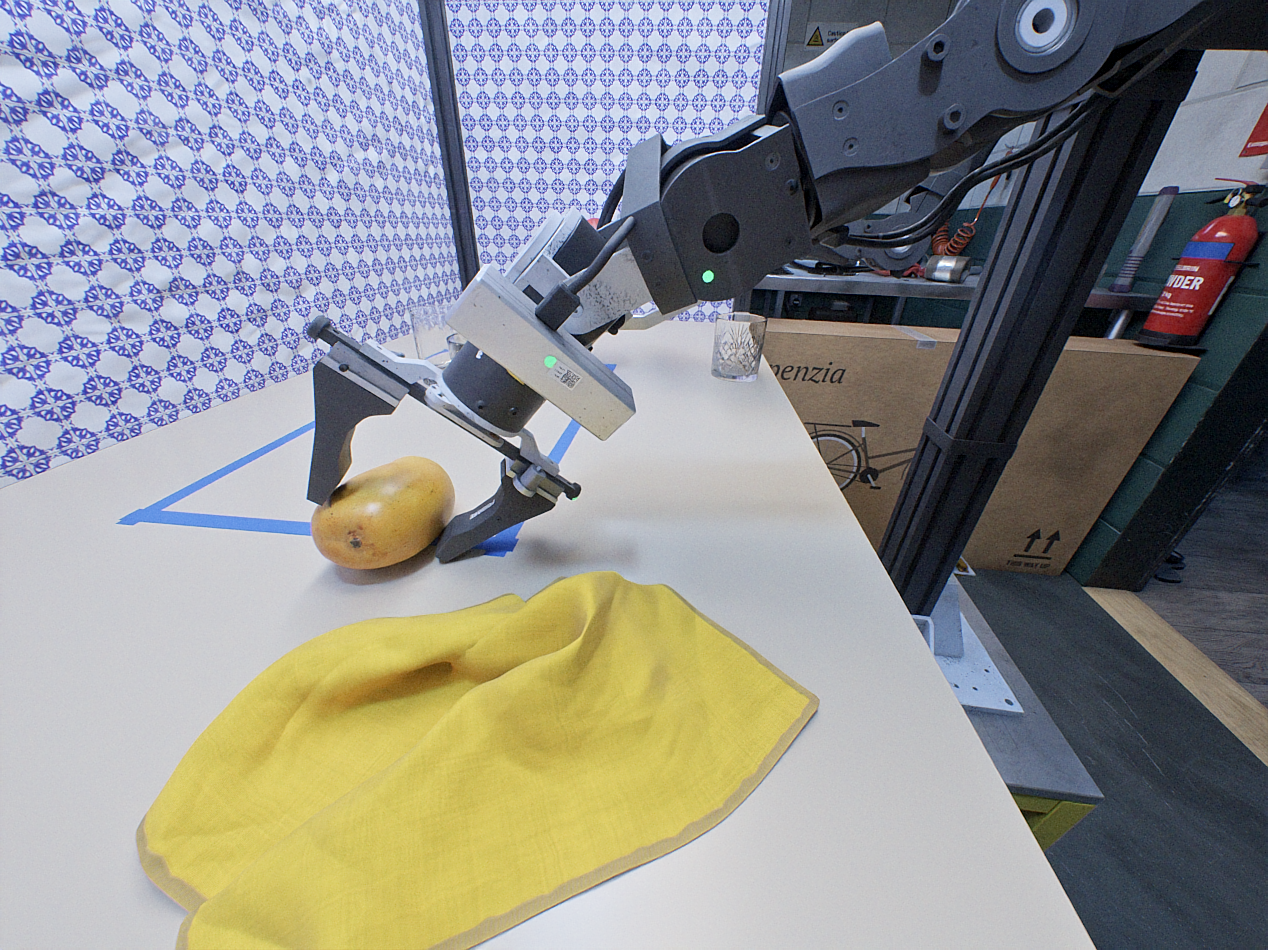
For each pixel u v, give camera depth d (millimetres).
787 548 325
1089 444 1212
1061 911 150
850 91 173
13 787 171
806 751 197
